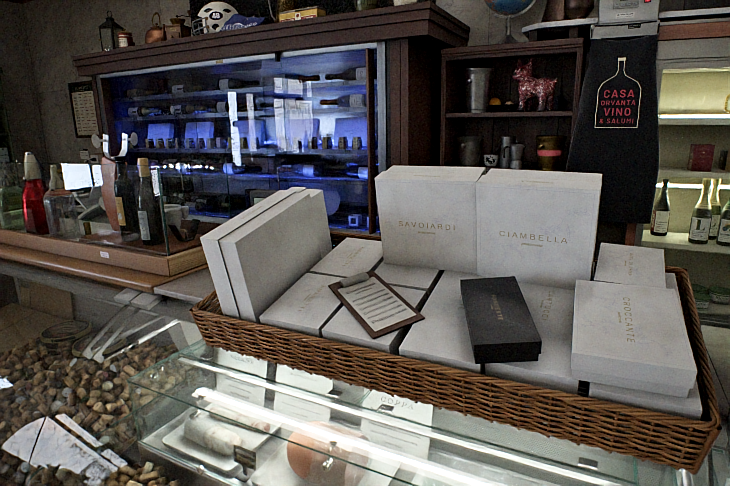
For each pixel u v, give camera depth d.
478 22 2.708
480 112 2.518
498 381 0.671
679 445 0.588
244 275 0.862
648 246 2.524
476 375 0.687
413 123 2.441
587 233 0.788
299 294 0.949
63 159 4.941
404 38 2.269
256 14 3.362
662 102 2.337
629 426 0.609
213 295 1.003
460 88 2.749
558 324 0.763
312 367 0.857
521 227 0.843
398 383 0.773
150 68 3.142
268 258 0.921
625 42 2.023
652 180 2.067
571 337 0.730
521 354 0.684
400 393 0.785
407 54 2.295
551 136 2.353
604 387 0.628
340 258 1.074
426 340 0.768
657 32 1.931
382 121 2.446
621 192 2.117
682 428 0.572
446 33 2.405
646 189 2.083
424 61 2.497
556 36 2.422
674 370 0.579
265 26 2.552
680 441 0.581
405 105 2.363
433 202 0.910
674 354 0.598
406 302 0.870
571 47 2.170
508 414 0.695
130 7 3.963
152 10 3.853
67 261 1.503
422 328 0.798
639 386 0.612
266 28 2.552
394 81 2.360
